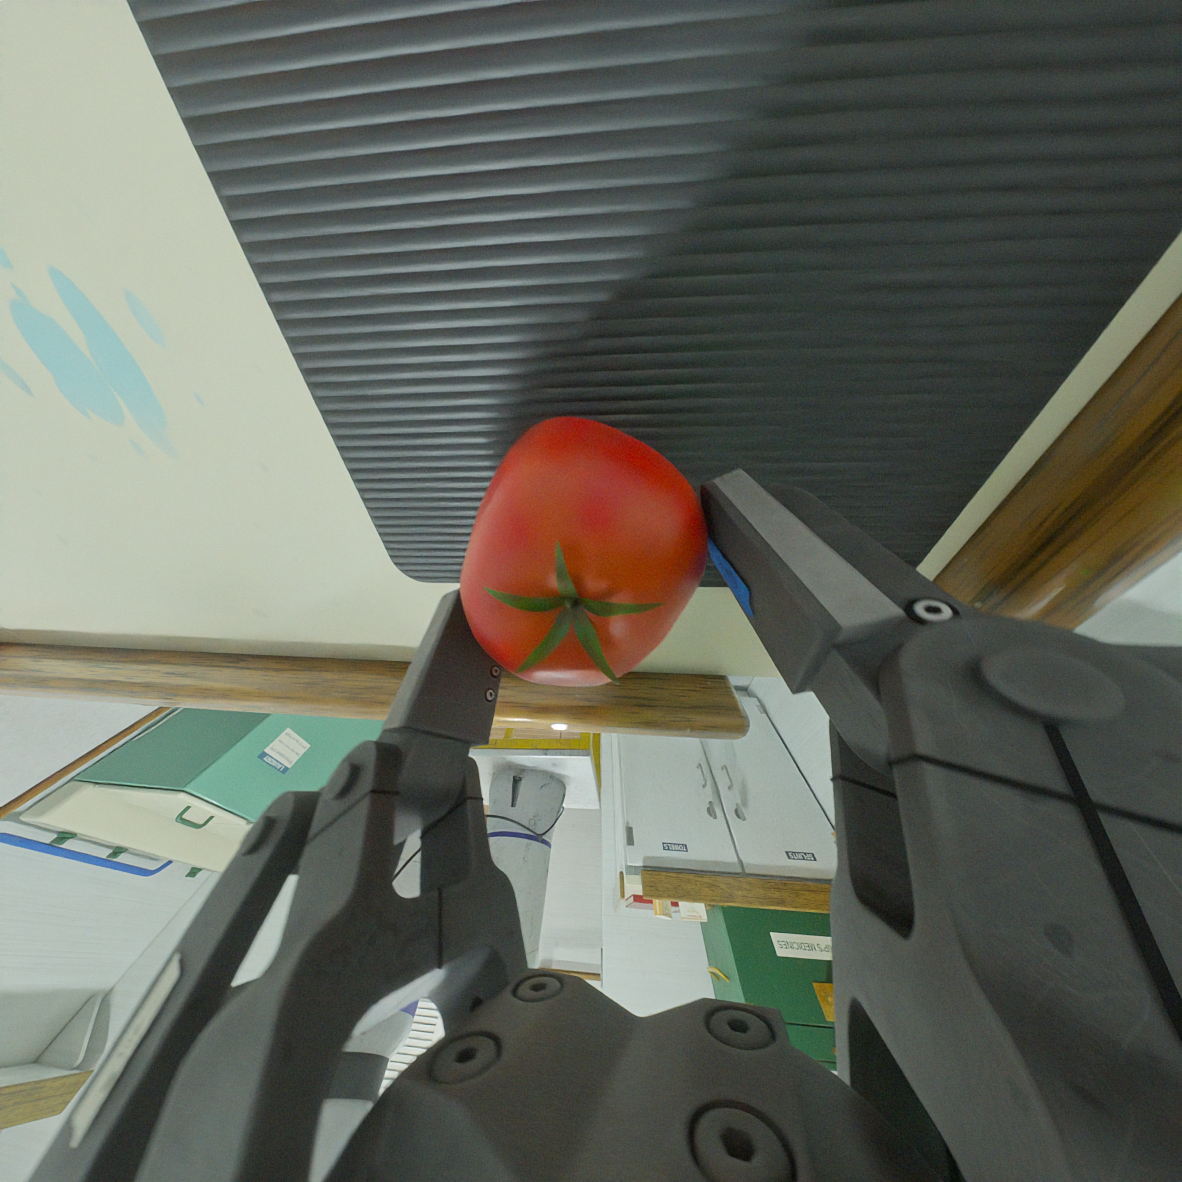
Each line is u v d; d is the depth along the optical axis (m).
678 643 0.125
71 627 0.146
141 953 0.873
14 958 0.670
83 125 0.052
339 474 0.089
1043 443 0.073
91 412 0.083
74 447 0.089
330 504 0.096
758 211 0.052
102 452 0.090
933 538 0.086
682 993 0.818
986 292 0.056
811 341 0.062
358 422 0.077
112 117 0.051
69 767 0.343
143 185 0.056
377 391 0.072
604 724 0.120
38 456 0.092
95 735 0.363
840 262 0.055
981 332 0.059
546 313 0.062
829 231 0.053
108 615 0.138
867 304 0.058
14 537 0.113
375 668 0.142
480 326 0.064
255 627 0.137
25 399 0.081
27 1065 0.678
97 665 0.144
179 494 0.097
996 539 0.084
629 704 0.123
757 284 0.057
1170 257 0.054
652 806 0.950
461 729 0.054
